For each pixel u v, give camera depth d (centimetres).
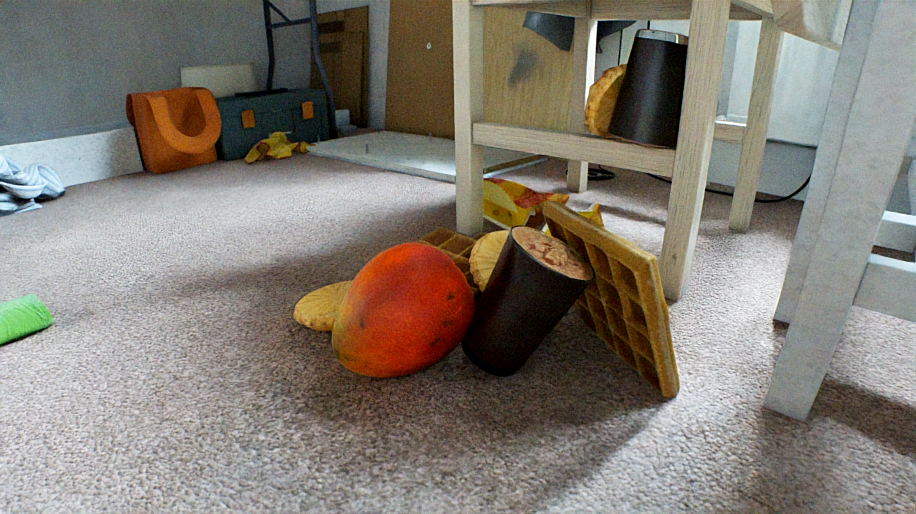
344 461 38.0
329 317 52.2
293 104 160.2
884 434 37.8
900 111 28.9
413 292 42.2
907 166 75.1
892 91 28.8
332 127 179.5
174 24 176.8
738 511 32.0
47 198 117.2
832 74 86.6
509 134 71.9
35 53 148.1
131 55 169.2
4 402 43.3
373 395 45.8
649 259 36.2
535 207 78.6
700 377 46.8
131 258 77.6
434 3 159.4
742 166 81.6
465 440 40.2
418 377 48.3
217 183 123.5
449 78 162.1
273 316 59.6
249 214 97.9
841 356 48.6
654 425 41.0
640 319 42.2
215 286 67.4
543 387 46.5
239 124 148.6
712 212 95.7
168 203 107.8
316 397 45.4
